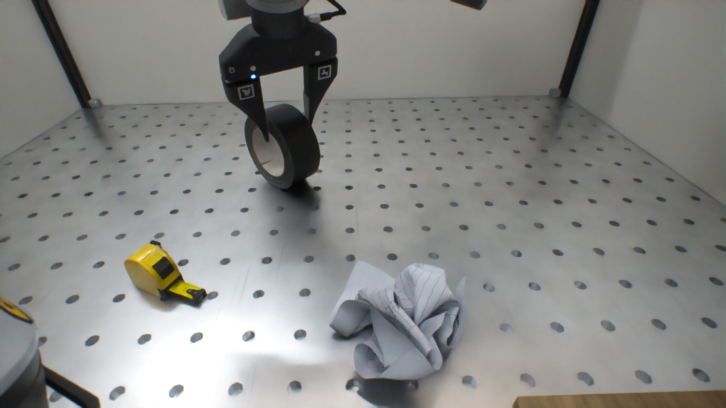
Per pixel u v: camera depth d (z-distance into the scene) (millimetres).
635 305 375
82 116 819
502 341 344
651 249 443
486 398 301
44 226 497
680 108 575
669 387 307
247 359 333
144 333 357
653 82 625
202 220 503
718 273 409
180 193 558
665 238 458
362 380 315
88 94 853
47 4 743
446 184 572
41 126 744
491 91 877
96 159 652
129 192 563
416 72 847
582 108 814
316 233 476
